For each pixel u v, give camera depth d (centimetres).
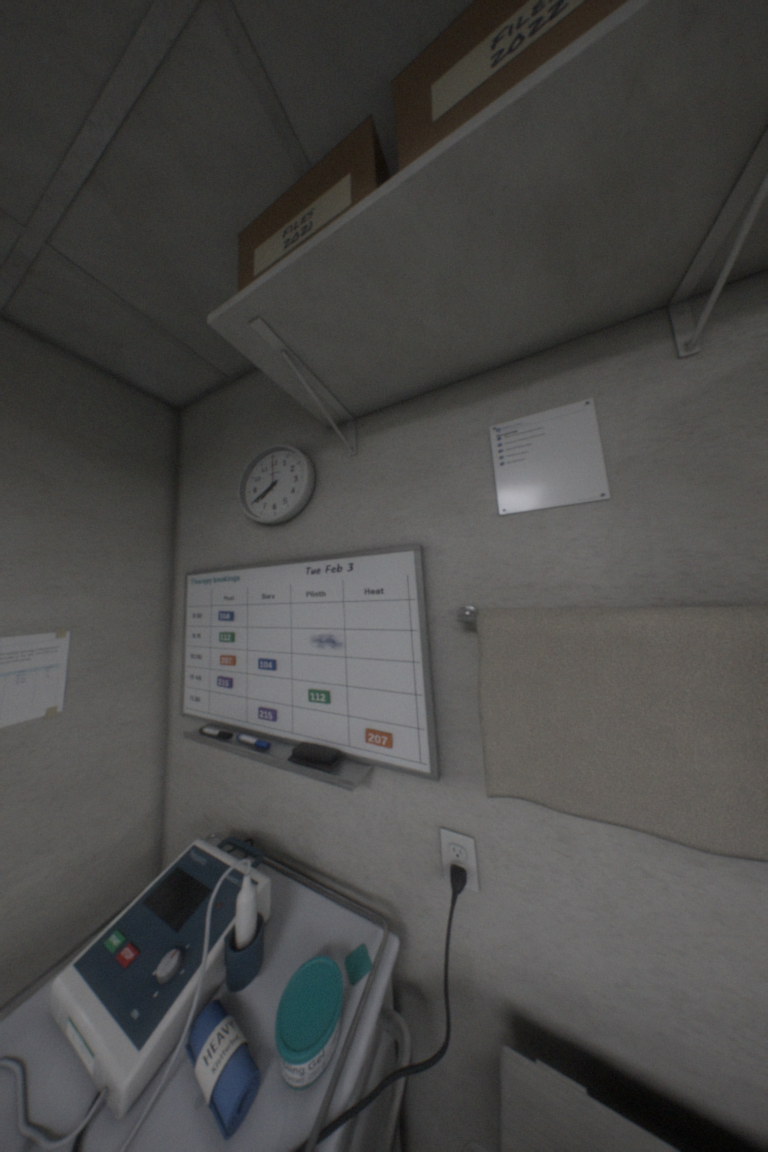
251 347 48.6
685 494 41.7
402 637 57.3
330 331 46.3
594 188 30.9
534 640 40.1
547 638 39.4
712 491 40.4
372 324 45.4
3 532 66.4
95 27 35.5
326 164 39.9
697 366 42.4
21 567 68.3
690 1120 35.9
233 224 54.7
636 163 29.2
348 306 42.4
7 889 61.6
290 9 34.9
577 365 49.5
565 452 48.7
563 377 50.3
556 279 40.0
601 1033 40.2
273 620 73.5
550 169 29.4
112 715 80.4
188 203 51.6
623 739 35.1
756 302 40.2
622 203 32.3
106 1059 34.5
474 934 48.3
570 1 25.3
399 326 46.0
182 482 101.8
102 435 85.2
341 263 36.9
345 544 67.7
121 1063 34.0
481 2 29.6
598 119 26.3
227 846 67.6
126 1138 31.2
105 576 82.3
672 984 37.6
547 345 50.9
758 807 30.2
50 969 44.2
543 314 45.1
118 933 46.2
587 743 36.4
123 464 89.2
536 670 39.8
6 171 46.8
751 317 40.3
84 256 58.7
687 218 33.9
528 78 24.6
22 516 69.3
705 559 40.1
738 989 35.1
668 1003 37.6
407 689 55.8
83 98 40.4
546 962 43.7
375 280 39.1
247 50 37.3
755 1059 34.1
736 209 33.0
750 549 38.2
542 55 26.1
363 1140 37.8
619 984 39.9
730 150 28.6
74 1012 38.6
